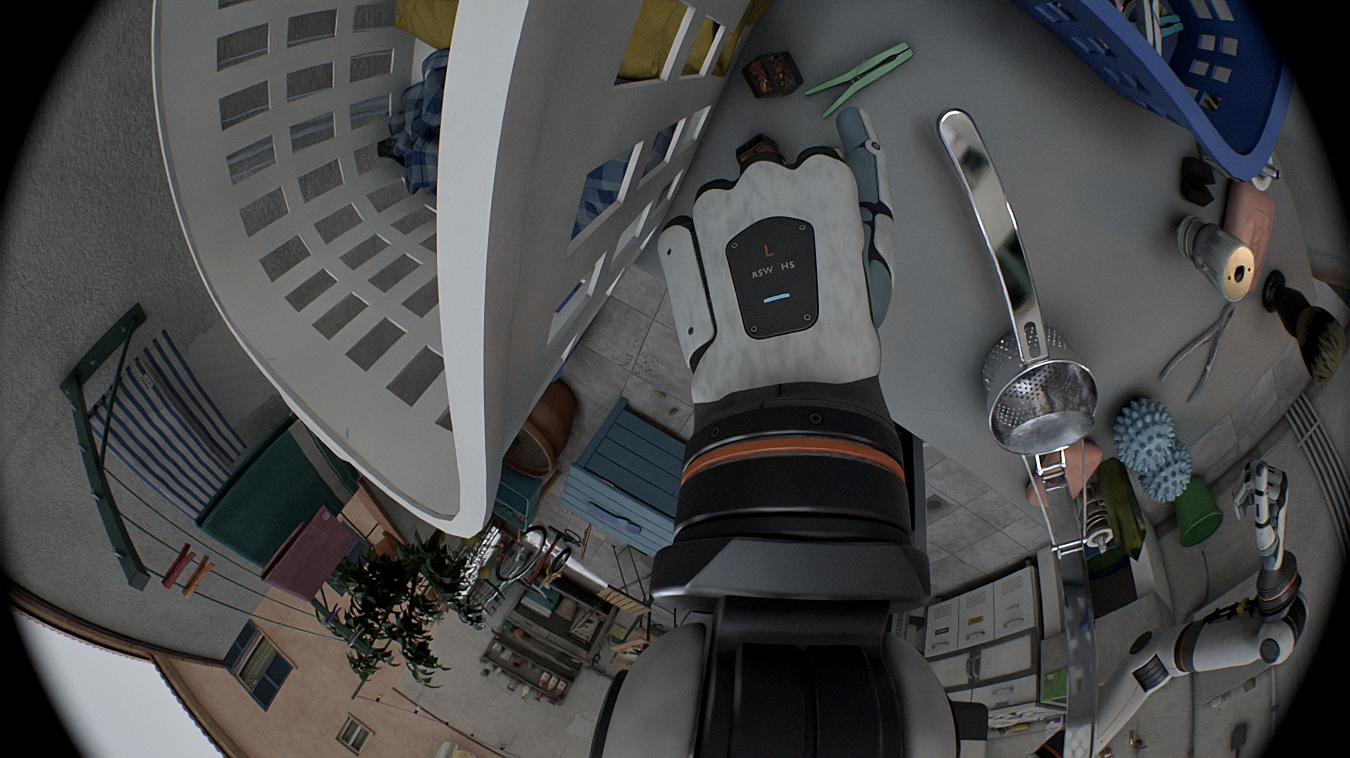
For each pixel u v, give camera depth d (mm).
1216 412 164
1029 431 249
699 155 275
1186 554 807
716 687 60
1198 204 102
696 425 124
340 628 856
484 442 101
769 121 241
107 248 168
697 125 256
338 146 267
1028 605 1395
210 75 104
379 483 220
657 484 1742
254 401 647
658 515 1648
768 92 214
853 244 112
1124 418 215
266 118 180
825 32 186
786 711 53
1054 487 243
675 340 1625
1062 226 191
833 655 64
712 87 195
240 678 3309
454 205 54
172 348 336
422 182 307
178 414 369
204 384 483
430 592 2919
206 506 487
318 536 798
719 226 133
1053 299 225
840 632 68
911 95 191
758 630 71
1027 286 189
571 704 3804
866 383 104
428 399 260
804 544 70
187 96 96
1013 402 291
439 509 206
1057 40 115
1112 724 207
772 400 92
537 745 3345
